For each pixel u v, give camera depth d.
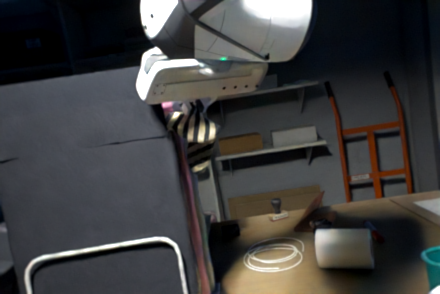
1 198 0.667
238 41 0.410
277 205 1.236
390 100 2.585
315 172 2.649
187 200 0.731
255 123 2.615
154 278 0.673
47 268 0.675
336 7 2.521
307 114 2.603
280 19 0.411
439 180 2.340
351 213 1.204
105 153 0.650
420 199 1.227
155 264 0.671
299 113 2.596
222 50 0.415
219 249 1.084
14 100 0.641
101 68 2.579
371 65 2.560
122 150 0.649
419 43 2.341
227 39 0.389
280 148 2.327
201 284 0.750
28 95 0.639
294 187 2.663
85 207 0.660
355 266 0.837
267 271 0.905
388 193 2.658
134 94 0.636
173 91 0.593
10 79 2.606
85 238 0.666
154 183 0.656
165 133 0.644
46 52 2.326
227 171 2.657
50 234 0.668
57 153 0.651
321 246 0.851
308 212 1.110
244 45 0.416
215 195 2.351
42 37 2.312
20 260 0.677
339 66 2.564
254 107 2.603
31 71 2.366
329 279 0.832
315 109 2.599
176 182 0.660
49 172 0.654
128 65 2.574
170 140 0.653
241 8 0.393
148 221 0.663
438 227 1.014
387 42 2.542
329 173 2.648
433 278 0.651
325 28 2.537
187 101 0.638
